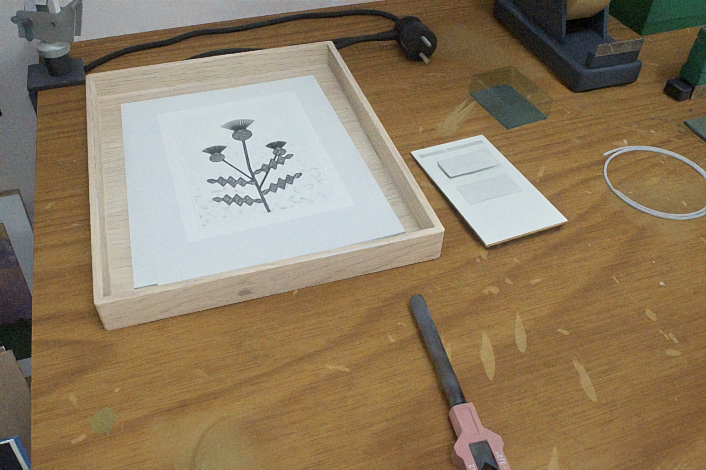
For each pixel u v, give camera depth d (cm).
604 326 45.3
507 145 60.3
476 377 42.1
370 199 53.0
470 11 80.2
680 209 54.5
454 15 79.3
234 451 38.0
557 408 40.6
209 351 43.1
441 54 72.2
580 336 44.7
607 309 46.4
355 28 76.2
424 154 58.4
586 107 65.3
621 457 38.2
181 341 43.6
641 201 55.1
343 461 37.8
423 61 71.0
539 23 71.8
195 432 38.8
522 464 37.9
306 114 61.5
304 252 48.6
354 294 46.9
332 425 39.4
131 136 58.5
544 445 38.7
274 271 45.0
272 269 44.8
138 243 49.1
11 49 71.4
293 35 74.6
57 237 50.3
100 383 41.1
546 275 48.7
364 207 52.3
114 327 43.9
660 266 49.6
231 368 42.2
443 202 54.3
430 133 61.4
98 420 39.2
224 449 38.1
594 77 66.0
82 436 38.4
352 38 70.1
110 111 62.0
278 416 39.8
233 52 70.9
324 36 74.6
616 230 52.4
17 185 83.3
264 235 49.8
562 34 68.4
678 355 43.7
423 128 61.9
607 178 56.8
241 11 77.3
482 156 57.3
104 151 57.5
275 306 46.0
